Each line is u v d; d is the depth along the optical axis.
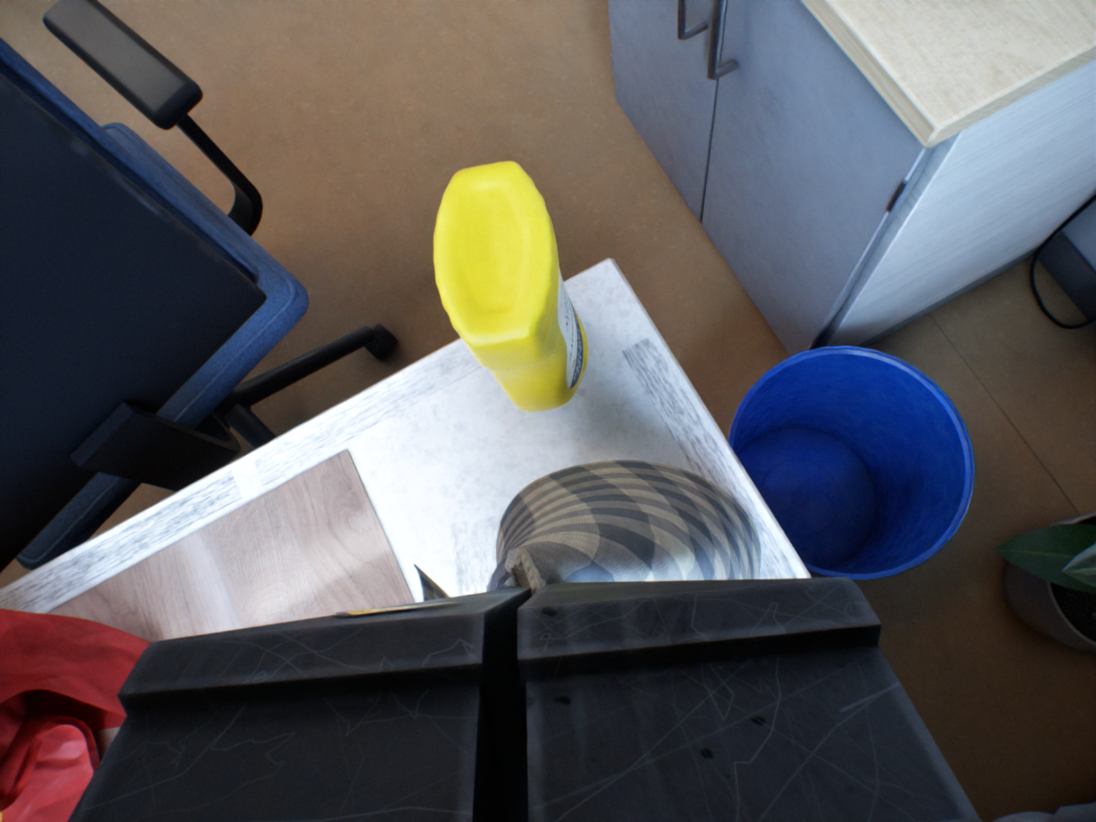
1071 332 1.207
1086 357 1.193
